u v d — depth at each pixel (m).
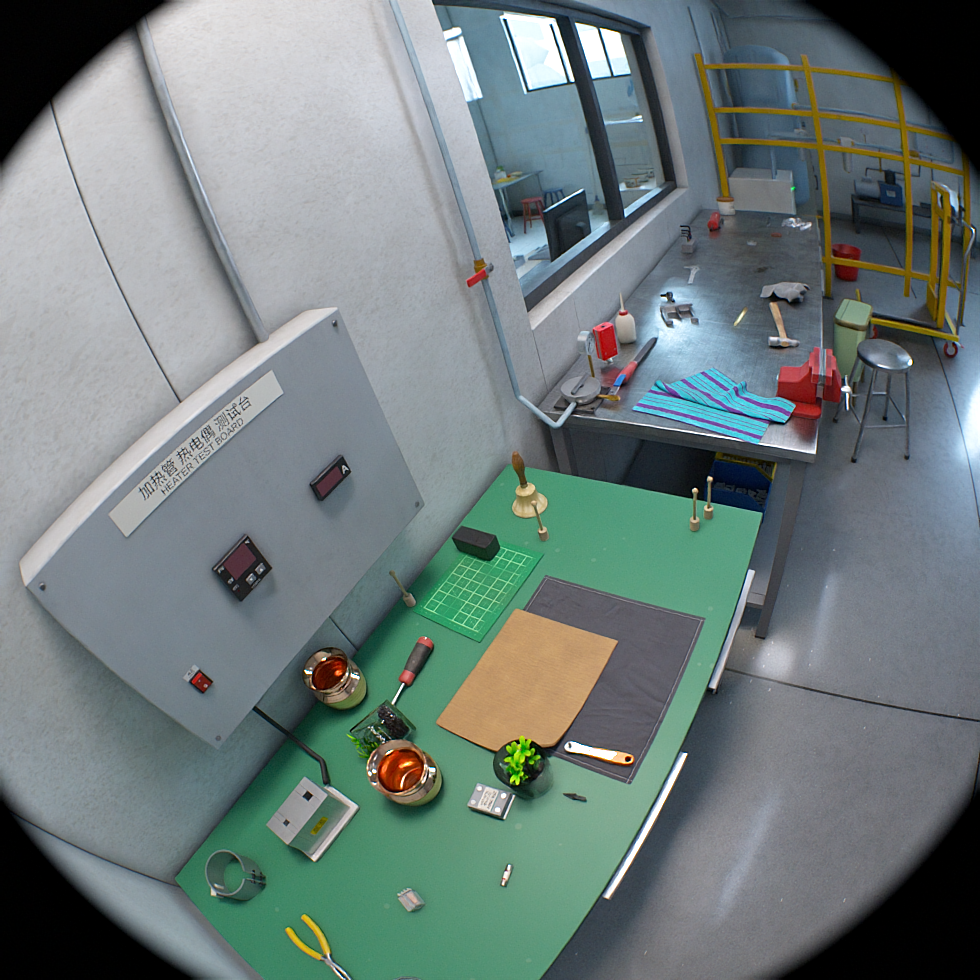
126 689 0.605
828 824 0.997
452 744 0.812
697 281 1.865
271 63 0.575
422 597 1.090
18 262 0.383
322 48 0.635
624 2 1.547
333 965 0.496
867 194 3.998
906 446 1.876
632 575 0.990
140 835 0.598
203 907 0.587
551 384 1.502
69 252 0.442
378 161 0.825
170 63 0.440
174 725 0.680
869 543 1.678
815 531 1.821
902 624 1.372
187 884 0.627
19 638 0.453
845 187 4.404
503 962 0.488
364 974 0.488
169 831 0.654
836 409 2.312
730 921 0.885
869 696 1.246
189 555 0.606
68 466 0.511
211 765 0.743
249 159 0.620
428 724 0.853
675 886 1.035
